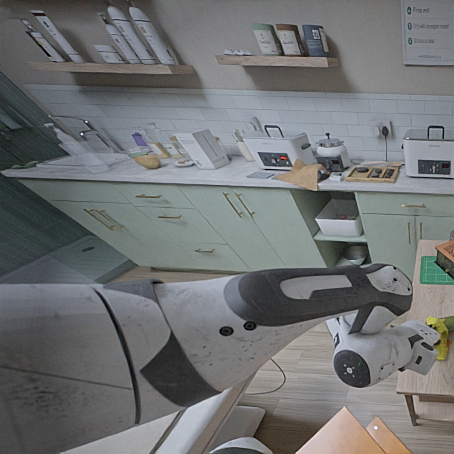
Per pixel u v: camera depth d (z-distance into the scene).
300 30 1.145
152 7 1.113
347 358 0.296
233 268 1.928
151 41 1.127
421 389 0.599
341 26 1.127
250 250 1.745
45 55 1.275
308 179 1.267
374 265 0.310
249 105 1.399
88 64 1.168
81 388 0.108
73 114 1.492
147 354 0.127
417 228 1.494
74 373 0.106
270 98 1.366
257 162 1.372
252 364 0.183
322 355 1.509
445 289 0.871
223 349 0.156
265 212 1.463
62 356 0.104
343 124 1.450
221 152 1.444
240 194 1.359
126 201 1.457
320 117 1.427
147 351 0.128
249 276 0.171
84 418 0.112
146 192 1.397
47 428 0.103
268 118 1.447
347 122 1.440
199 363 0.148
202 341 0.147
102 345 0.114
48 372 0.100
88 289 0.125
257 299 0.165
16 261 1.966
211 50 1.221
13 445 0.098
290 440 1.166
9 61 1.304
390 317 0.333
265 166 1.385
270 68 1.264
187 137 1.272
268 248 1.717
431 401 1.070
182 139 1.280
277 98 1.364
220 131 1.522
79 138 1.609
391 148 1.545
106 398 0.116
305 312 0.191
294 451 1.133
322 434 0.671
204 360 0.149
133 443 0.577
